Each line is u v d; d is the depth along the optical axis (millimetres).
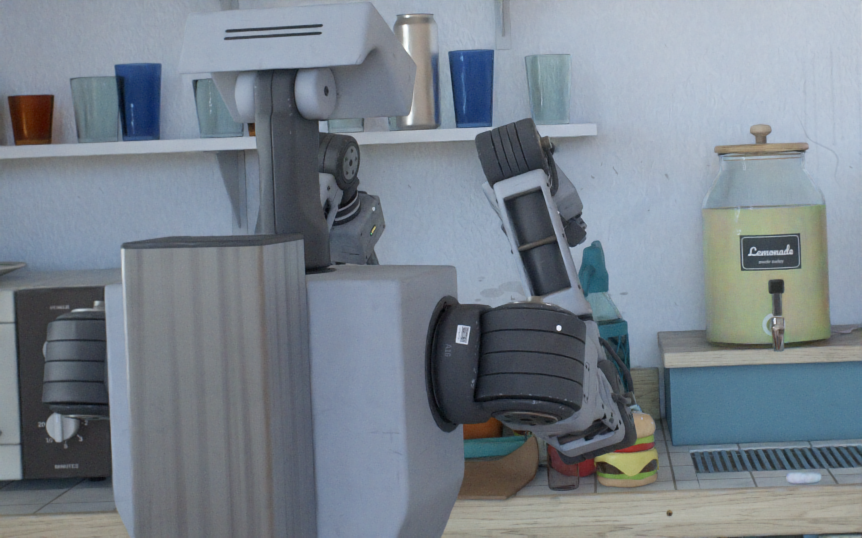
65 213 2781
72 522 2201
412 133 2553
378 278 1576
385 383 1565
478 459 2477
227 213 2778
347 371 1574
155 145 2558
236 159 2756
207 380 1495
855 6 2760
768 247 2488
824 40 2762
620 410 1918
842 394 2517
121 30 2775
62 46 2777
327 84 1684
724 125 2766
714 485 2231
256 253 1480
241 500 1490
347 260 2308
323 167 2228
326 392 1580
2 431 2365
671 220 2770
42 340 2362
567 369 1617
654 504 2192
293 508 1523
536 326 1615
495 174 2026
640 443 2235
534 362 1605
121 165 2779
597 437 1886
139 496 1515
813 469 2310
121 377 1634
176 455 1505
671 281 2771
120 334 1633
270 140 1659
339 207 2245
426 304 1625
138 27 2775
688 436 2521
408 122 2580
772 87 2764
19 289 2393
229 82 1748
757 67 2764
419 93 2577
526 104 2769
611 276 2772
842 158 2765
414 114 2578
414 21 2578
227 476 1493
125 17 2774
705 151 2767
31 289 2365
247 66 1660
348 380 1574
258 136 1665
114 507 2241
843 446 2483
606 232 2771
